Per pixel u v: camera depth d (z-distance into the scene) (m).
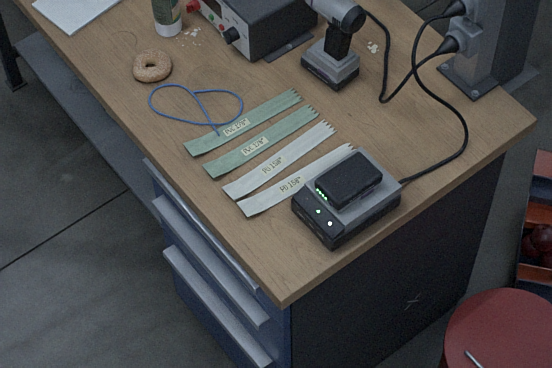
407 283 2.422
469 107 2.176
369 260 2.156
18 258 2.970
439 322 2.838
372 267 2.196
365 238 1.995
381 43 2.280
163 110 2.178
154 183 2.347
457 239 2.442
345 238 1.965
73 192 3.095
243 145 2.121
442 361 2.448
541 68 3.360
